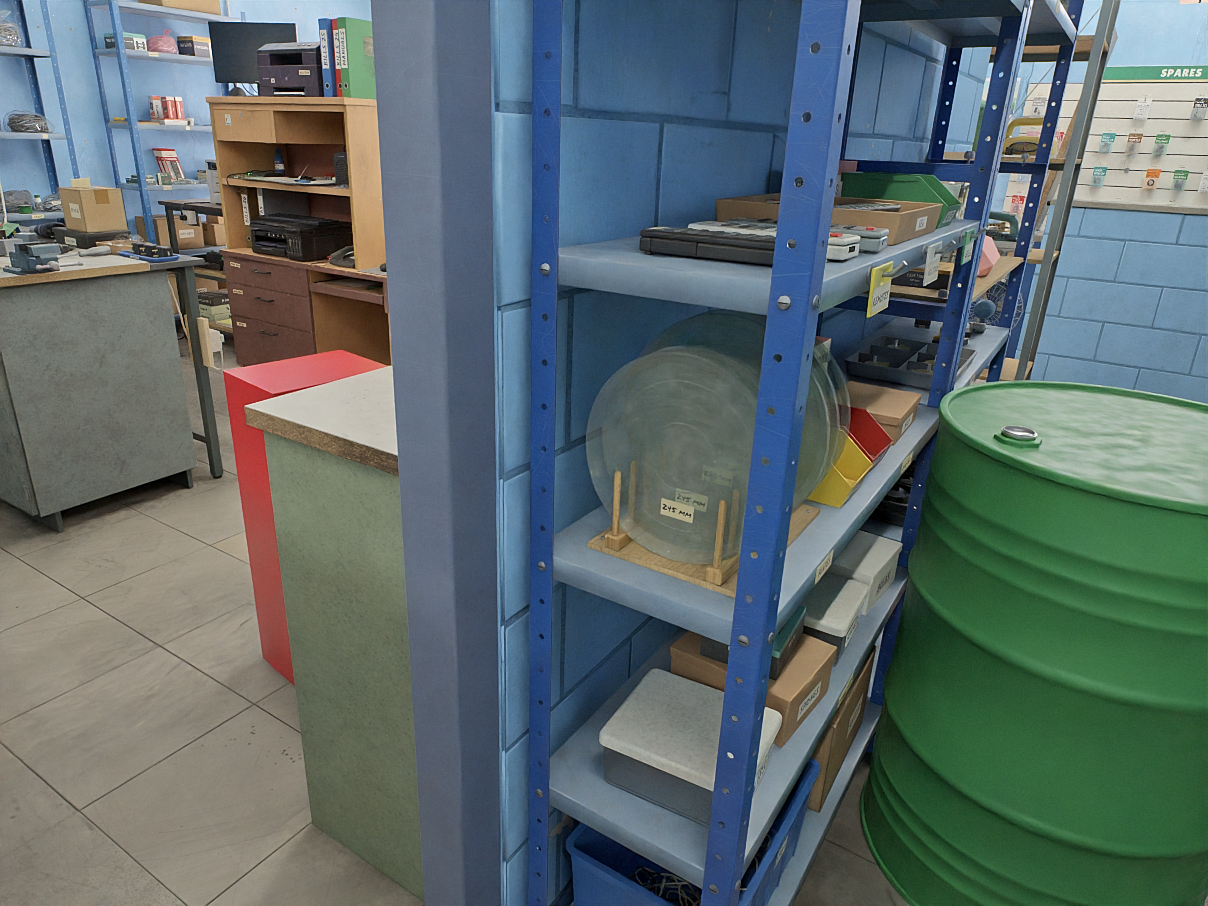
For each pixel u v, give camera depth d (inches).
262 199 161.41
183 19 200.69
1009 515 46.69
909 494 70.03
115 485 110.60
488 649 38.95
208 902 56.54
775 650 45.16
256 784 66.81
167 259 109.34
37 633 85.36
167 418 114.73
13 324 95.89
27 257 94.54
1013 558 46.79
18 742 70.34
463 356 32.57
